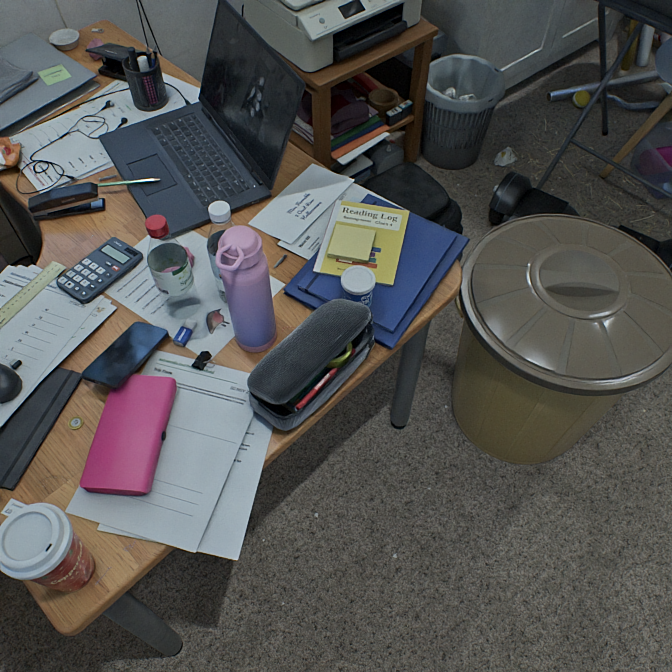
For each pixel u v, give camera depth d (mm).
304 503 1585
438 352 1842
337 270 1140
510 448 1556
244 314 985
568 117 2462
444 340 1866
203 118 1416
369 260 1154
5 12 1559
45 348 1069
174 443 978
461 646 1400
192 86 1508
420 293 1133
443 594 1462
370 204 1244
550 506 1580
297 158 1363
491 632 1416
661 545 1526
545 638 1409
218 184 1297
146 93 1413
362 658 1387
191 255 1178
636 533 1542
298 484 1613
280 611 1441
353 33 1786
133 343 1061
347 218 1215
